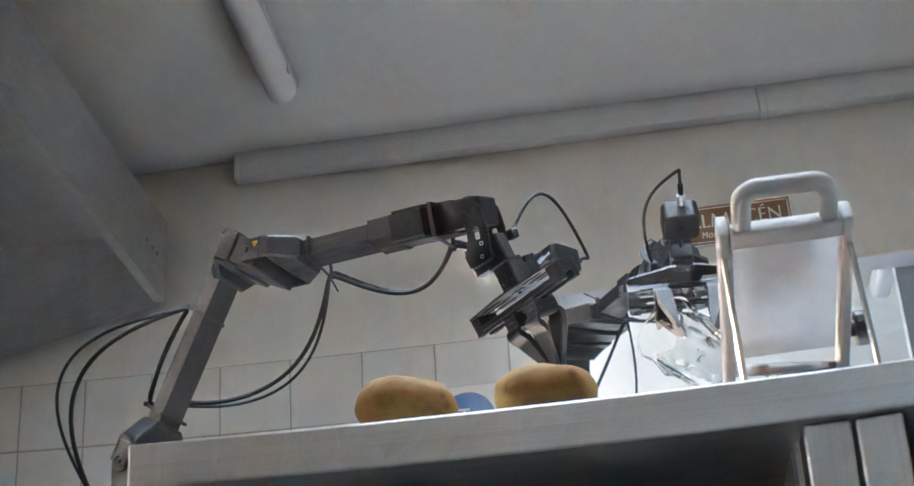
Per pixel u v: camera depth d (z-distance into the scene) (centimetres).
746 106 397.5
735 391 113.2
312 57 379.5
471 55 381.9
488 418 116.0
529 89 397.6
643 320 204.7
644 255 190.2
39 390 400.2
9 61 311.9
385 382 124.7
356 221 407.7
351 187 413.2
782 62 390.5
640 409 114.0
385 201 409.1
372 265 400.2
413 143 411.2
